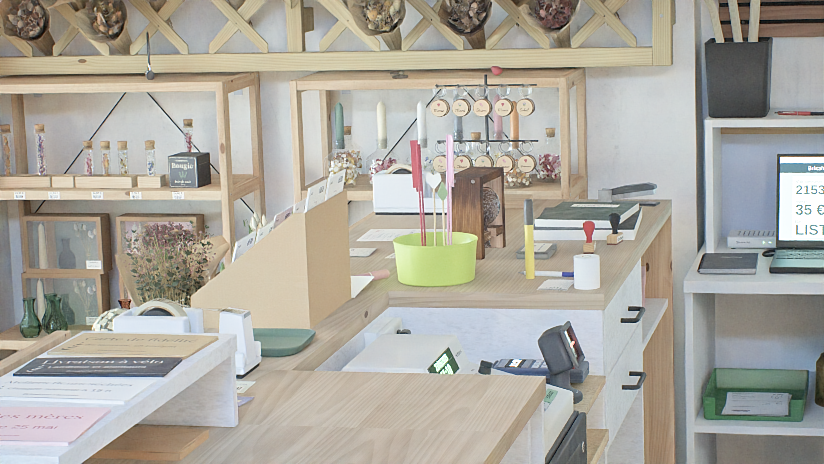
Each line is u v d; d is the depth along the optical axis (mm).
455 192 4039
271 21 5247
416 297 3751
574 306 3684
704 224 5257
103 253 5301
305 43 5236
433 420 2840
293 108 4959
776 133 5148
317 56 5076
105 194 5115
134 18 5333
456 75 4941
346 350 3481
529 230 3815
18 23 5160
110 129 5402
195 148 5355
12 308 5542
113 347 2750
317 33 5224
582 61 4923
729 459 5339
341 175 3628
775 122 4922
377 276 3866
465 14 4892
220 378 2832
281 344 3332
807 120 4903
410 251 3784
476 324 3733
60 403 2476
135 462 2682
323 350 3343
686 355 4744
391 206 4627
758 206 5210
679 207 5083
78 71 5232
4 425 2360
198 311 3192
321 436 2778
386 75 5006
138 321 3143
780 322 5246
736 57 4945
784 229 4955
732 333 5280
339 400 2970
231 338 2811
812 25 5087
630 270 4016
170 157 5107
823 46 5110
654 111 5056
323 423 2845
